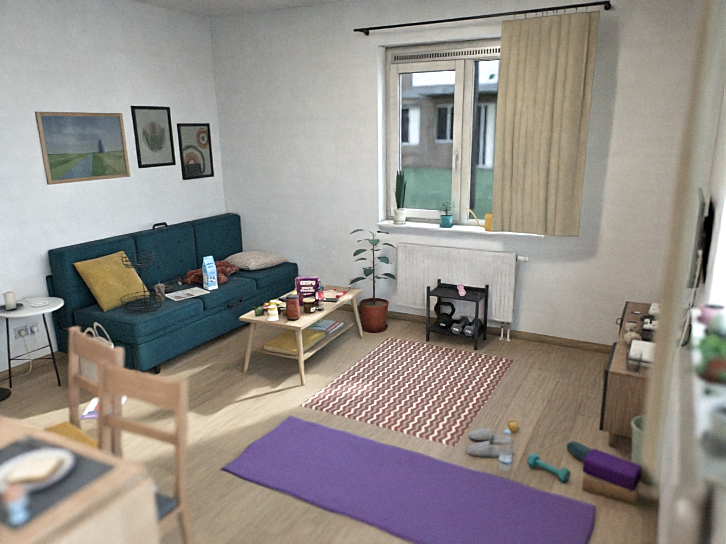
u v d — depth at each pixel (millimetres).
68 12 4105
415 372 3974
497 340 4543
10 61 3797
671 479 1724
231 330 4854
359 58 4653
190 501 2667
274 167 5317
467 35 4205
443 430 3226
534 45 3838
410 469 2867
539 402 3540
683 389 2138
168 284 4707
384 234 4928
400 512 2554
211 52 5343
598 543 2373
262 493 2712
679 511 1530
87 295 4197
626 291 4101
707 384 1843
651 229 3930
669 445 2091
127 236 4487
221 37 5252
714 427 1479
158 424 3353
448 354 4273
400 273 4830
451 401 3557
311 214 5244
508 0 4019
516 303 4510
